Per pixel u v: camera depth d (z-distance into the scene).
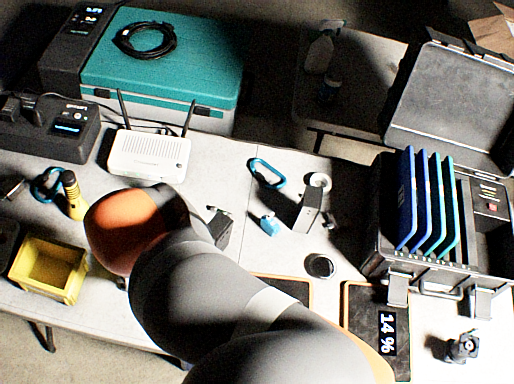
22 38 2.401
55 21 2.519
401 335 1.015
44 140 1.059
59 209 1.061
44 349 1.534
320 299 1.050
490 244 1.179
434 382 0.974
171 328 0.460
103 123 1.225
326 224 1.165
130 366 1.568
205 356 0.360
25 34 2.423
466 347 0.938
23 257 0.902
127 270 0.639
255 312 0.456
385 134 1.149
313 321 0.443
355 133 1.607
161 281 0.481
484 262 1.144
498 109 1.170
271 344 0.357
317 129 1.666
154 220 0.642
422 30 1.033
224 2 2.843
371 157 2.306
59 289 0.867
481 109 1.179
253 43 2.647
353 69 1.769
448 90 1.158
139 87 1.676
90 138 1.126
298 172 1.240
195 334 0.458
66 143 1.065
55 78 1.672
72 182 0.940
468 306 1.097
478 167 1.197
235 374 0.325
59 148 1.080
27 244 0.911
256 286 0.486
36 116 1.053
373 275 1.074
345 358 0.368
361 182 1.258
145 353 1.606
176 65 1.736
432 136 1.257
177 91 1.675
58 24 2.506
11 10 2.533
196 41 1.833
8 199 1.043
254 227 1.126
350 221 1.146
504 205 1.153
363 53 1.841
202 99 1.695
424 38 0.995
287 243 1.117
